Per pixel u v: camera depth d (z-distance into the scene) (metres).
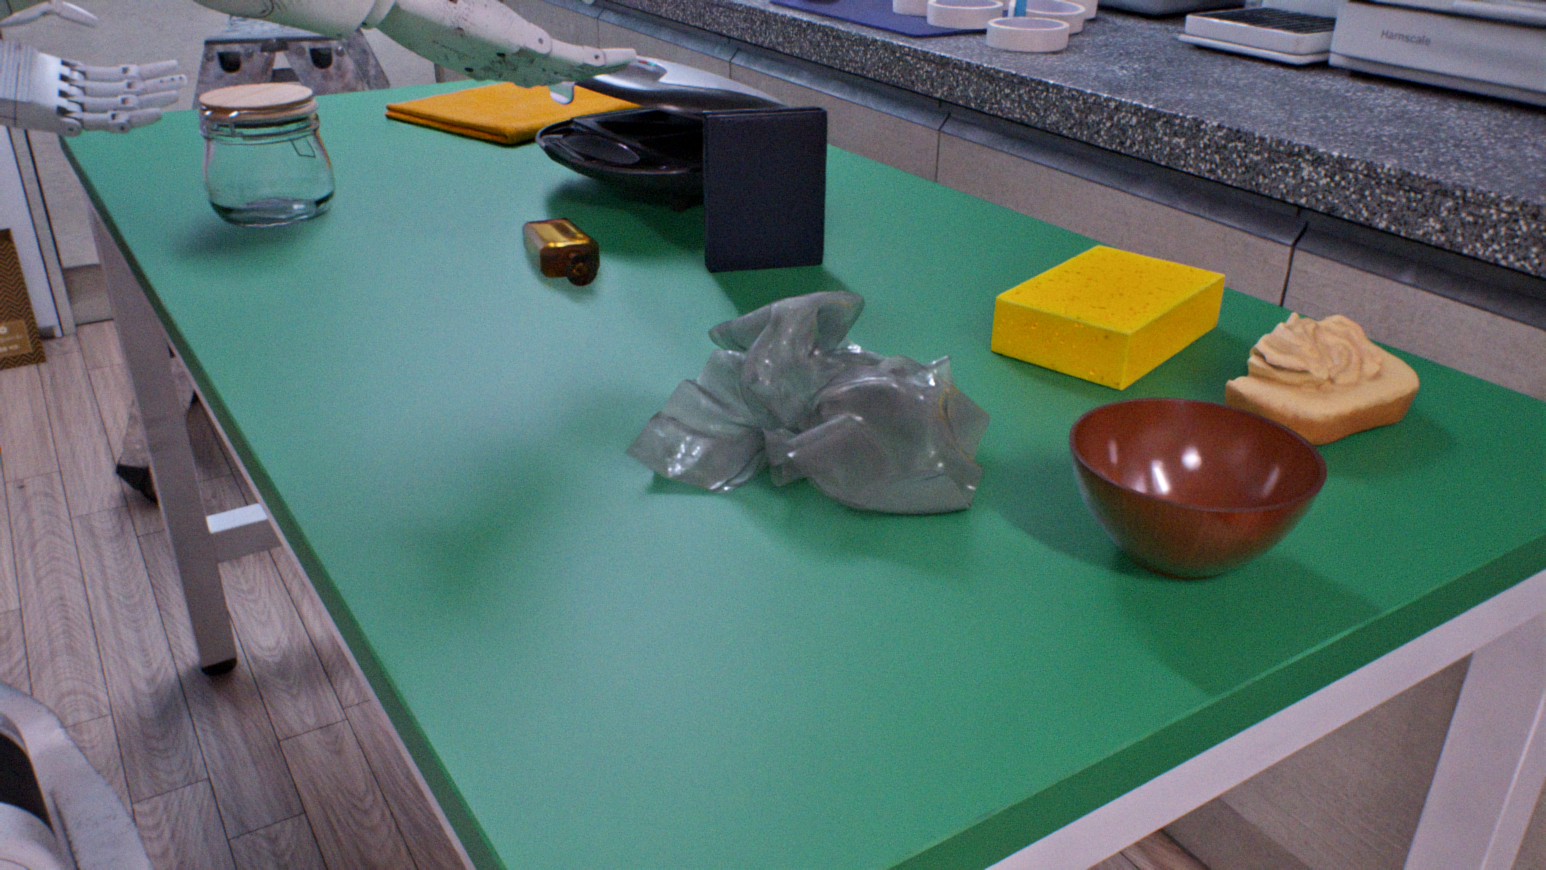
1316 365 0.731
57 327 2.863
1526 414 0.782
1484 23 1.163
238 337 0.880
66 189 2.763
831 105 1.662
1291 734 0.608
